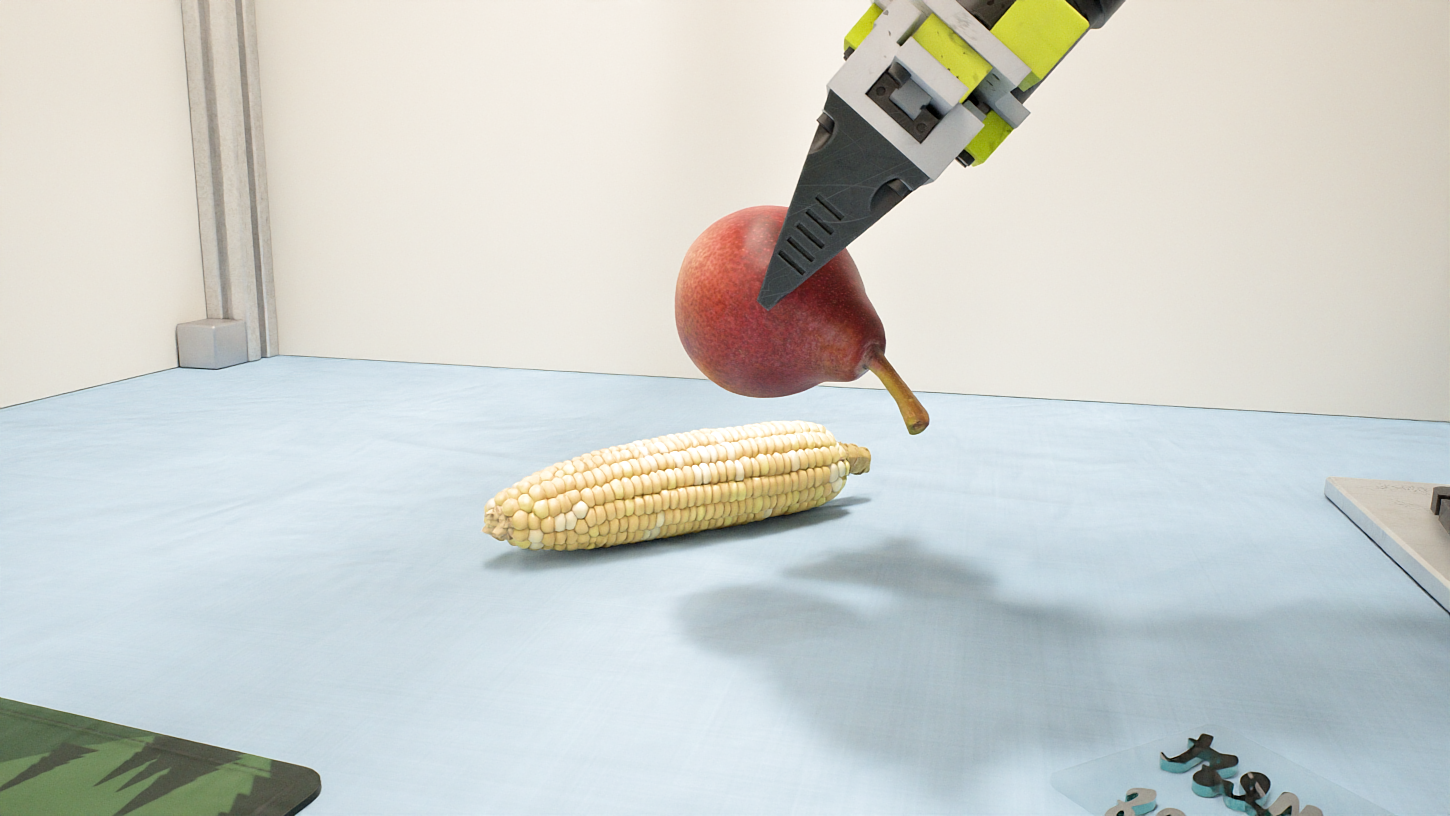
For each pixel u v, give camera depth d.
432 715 0.336
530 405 0.781
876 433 0.713
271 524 0.513
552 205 0.888
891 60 0.302
